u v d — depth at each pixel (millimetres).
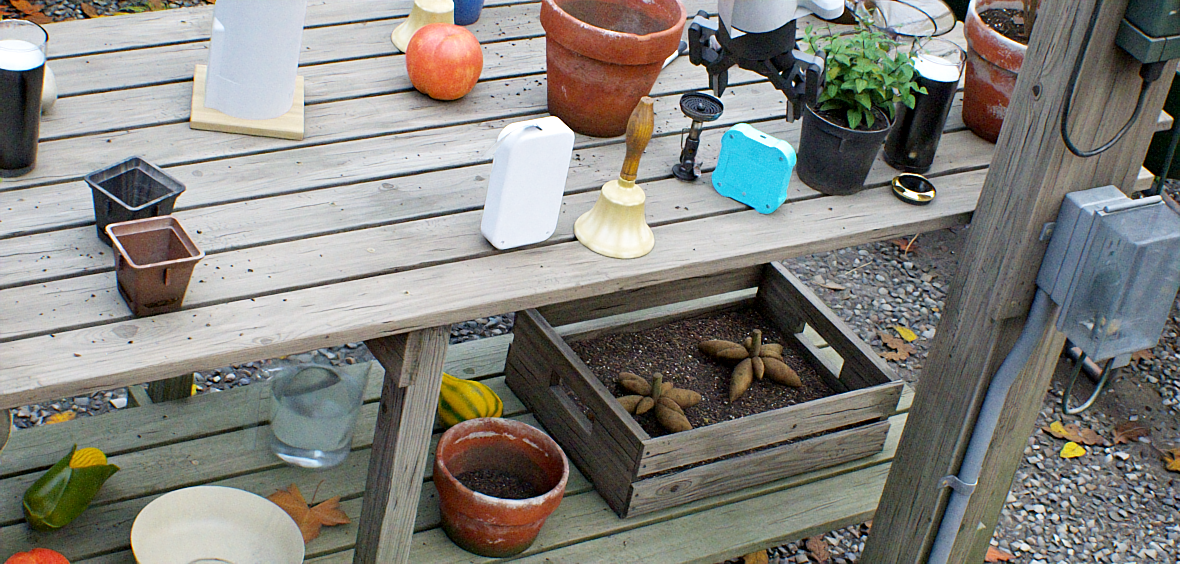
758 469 2877
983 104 2676
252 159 2355
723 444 2810
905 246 4051
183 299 2133
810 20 2871
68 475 2567
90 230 2194
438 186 2382
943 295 3951
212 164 2332
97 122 2355
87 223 2208
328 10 2648
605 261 2327
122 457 2708
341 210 2309
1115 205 2381
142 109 2393
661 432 2890
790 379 3010
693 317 3113
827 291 3893
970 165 2645
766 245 2413
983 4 2702
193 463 2725
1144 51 2297
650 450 2740
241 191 2302
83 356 2033
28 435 2705
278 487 2721
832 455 2946
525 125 2242
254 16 2330
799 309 3080
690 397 2922
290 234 2256
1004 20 2694
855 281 3934
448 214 2352
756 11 2172
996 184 2504
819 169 2510
